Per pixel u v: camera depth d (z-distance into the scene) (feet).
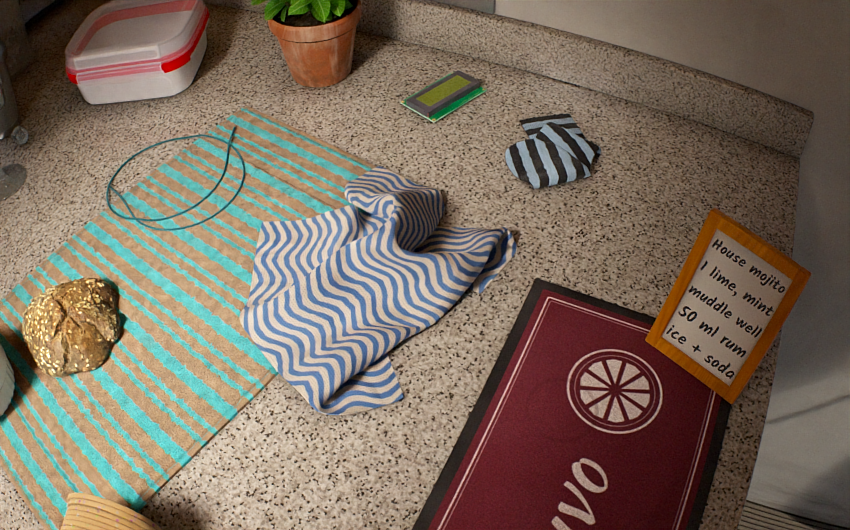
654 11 2.647
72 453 1.876
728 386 1.931
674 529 1.698
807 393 3.702
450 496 1.802
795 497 4.460
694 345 1.989
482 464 1.861
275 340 2.138
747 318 1.845
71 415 1.964
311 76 2.981
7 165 2.814
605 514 1.745
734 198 2.538
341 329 2.163
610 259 2.349
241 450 1.914
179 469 1.863
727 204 2.517
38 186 2.699
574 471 1.834
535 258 2.361
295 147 2.756
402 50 3.233
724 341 1.914
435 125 2.844
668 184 2.592
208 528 1.754
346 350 2.029
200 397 2.014
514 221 2.476
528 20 2.967
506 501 1.786
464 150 2.736
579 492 1.792
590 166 2.641
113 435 1.923
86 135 2.911
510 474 1.838
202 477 1.856
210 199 2.574
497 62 3.127
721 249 1.854
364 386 2.045
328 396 1.968
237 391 2.028
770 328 1.784
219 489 1.833
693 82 2.720
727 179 2.610
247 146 2.772
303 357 2.087
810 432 3.914
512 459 1.867
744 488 1.770
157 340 2.153
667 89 2.807
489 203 2.538
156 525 1.581
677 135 2.790
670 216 2.479
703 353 1.973
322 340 2.144
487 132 2.808
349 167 2.665
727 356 1.918
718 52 2.628
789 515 4.607
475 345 2.137
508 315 2.208
